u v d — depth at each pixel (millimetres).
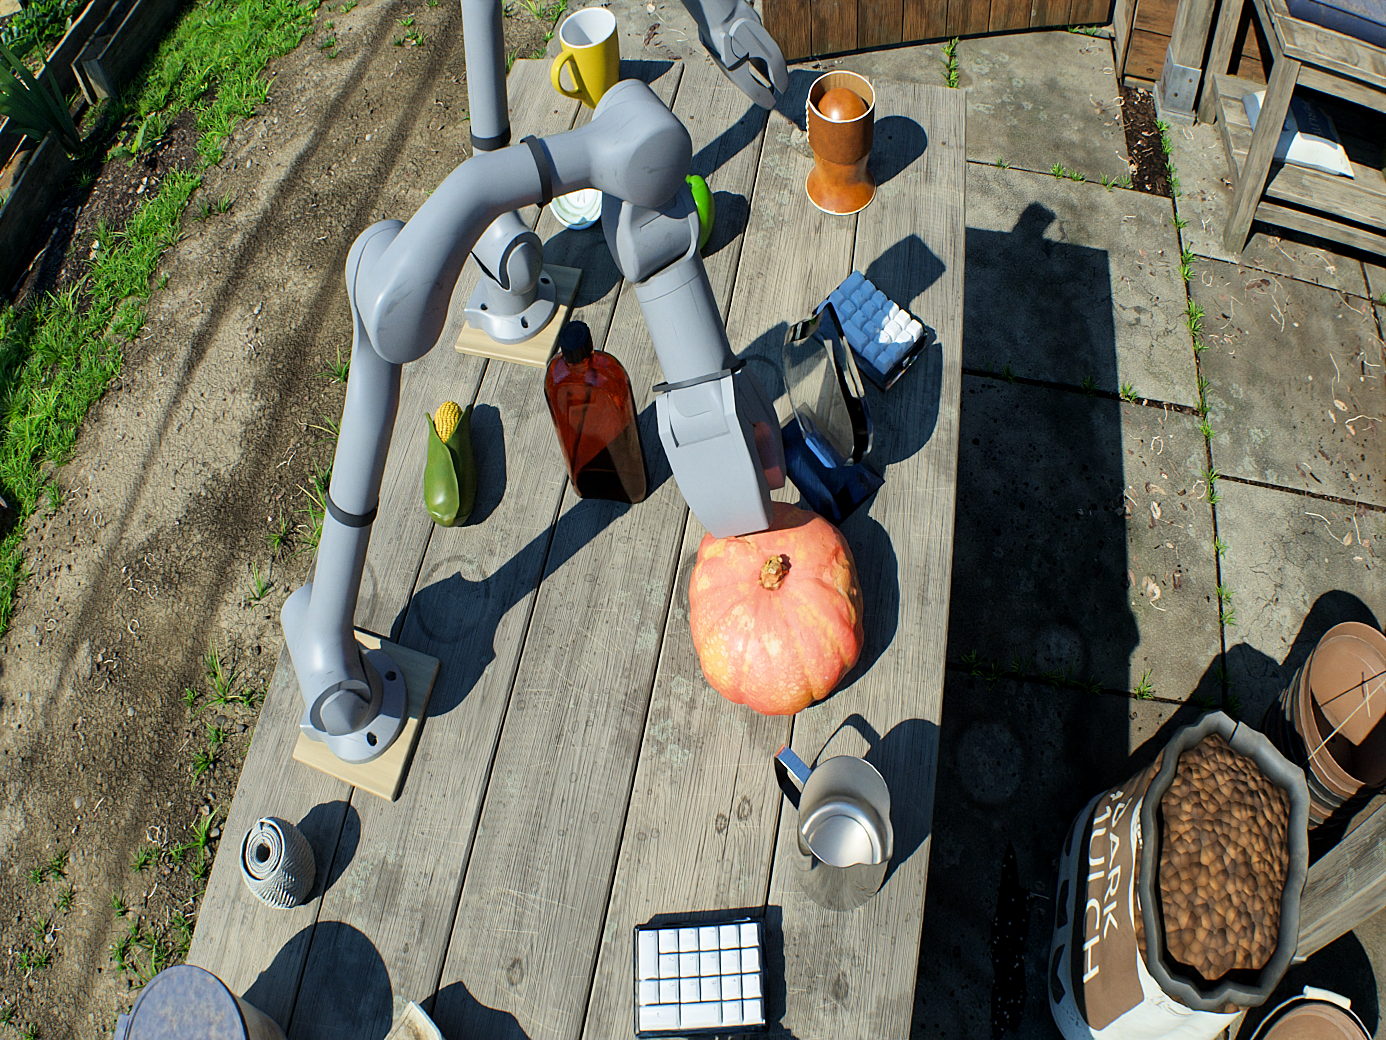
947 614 954
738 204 1259
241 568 2067
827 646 861
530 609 1018
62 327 2527
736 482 834
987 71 2533
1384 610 1649
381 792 927
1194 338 2033
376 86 2873
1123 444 1922
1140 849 1135
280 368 2336
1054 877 1543
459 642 1007
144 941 1672
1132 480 1879
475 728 959
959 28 2566
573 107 1403
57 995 1624
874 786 809
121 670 1977
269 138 2831
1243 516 1803
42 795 1849
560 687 970
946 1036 1450
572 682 971
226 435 2259
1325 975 1358
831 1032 784
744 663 865
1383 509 1758
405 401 1173
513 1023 819
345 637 854
